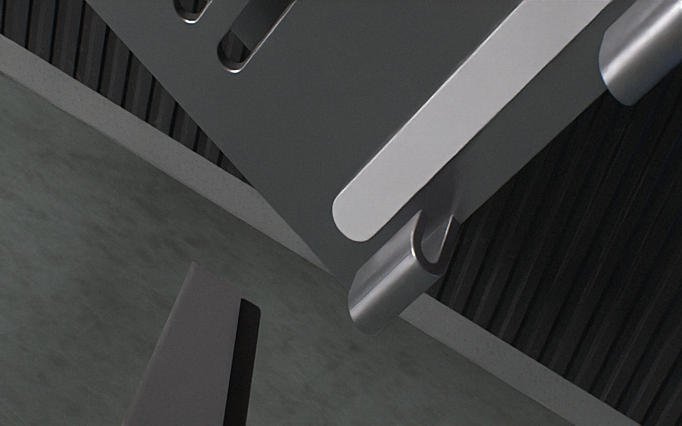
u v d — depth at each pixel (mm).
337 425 539
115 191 572
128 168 581
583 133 358
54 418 508
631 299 379
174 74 345
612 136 355
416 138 325
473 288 398
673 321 378
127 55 402
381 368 560
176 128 409
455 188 330
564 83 304
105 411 515
